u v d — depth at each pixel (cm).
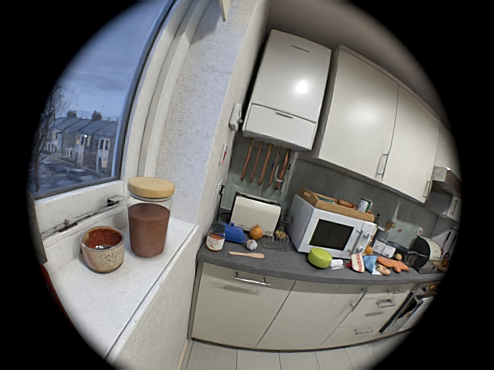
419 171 77.9
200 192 45.6
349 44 69.0
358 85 69.0
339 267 70.0
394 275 67.5
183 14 28.1
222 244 64.0
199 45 36.3
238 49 36.7
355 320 74.9
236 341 77.8
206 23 34.4
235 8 32.9
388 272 66.2
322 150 77.8
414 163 77.0
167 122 41.4
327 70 71.7
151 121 35.6
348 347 90.4
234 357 79.8
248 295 68.1
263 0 37.6
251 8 32.9
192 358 71.9
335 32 64.3
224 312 71.2
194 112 40.9
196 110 40.8
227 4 28.7
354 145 76.6
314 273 62.6
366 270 70.8
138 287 20.0
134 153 35.1
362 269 66.8
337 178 112.7
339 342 80.9
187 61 37.5
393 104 69.7
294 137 80.5
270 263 64.3
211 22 34.3
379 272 69.8
